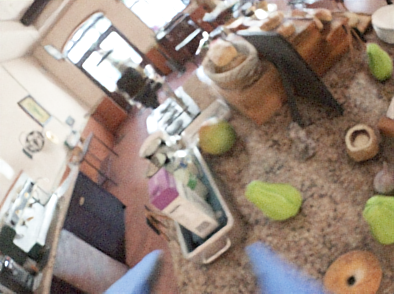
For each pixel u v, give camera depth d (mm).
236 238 588
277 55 610
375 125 493
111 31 6050
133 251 2576
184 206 587
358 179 459
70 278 1651
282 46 517
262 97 806
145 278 89
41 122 4039
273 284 71
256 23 983
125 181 4026
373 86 558
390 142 434
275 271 81
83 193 2731
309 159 606
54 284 1460
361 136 480
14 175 2639
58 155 3908
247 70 746
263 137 801
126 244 2768
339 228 428
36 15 4169
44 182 3127
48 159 3576
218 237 571
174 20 6197
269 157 724
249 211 647
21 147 3124
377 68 499
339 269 337
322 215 480
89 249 2127
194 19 6330
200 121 1169
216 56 829
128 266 2430
